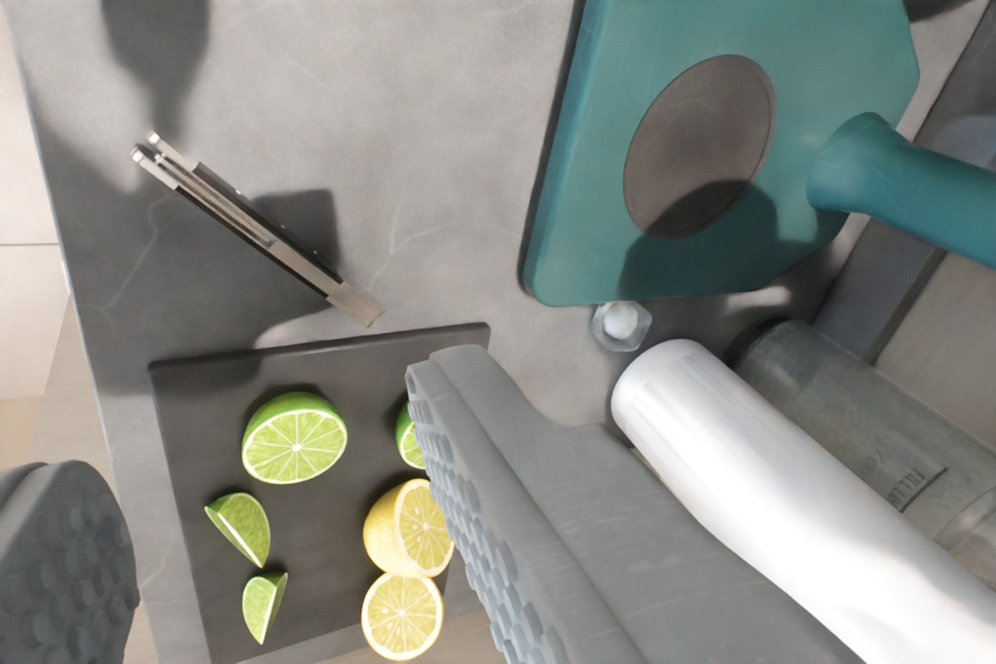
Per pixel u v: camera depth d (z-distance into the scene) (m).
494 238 0.299
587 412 0.417
